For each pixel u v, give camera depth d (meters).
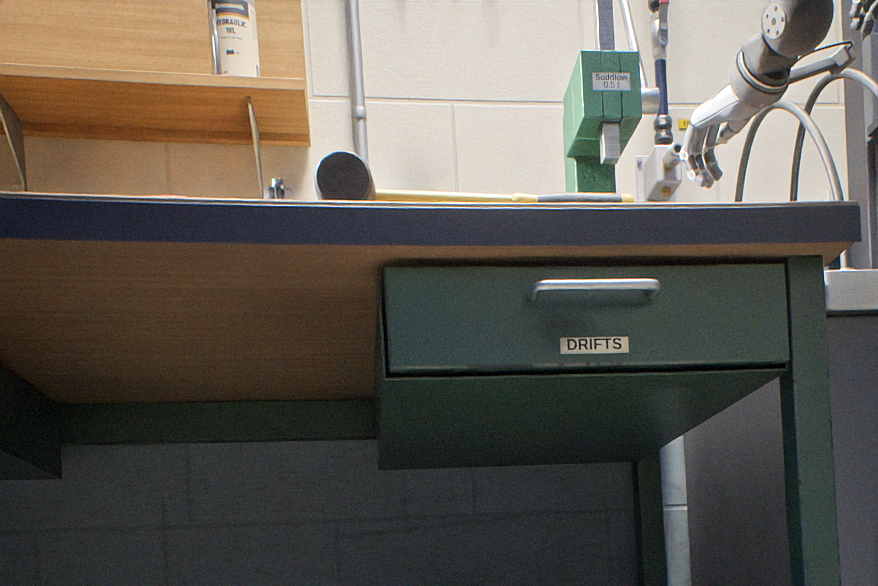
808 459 1.125
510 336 1.072
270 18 1.744
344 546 1.754
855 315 1.300
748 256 1.124
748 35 1.888
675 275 1.100
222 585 1.723
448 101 1.806
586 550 1.814
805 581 1.121
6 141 1.701
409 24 1.800
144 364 1.437
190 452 1.723
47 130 1.688
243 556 1.729
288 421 1.691
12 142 1.624
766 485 1.465
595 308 1.086
